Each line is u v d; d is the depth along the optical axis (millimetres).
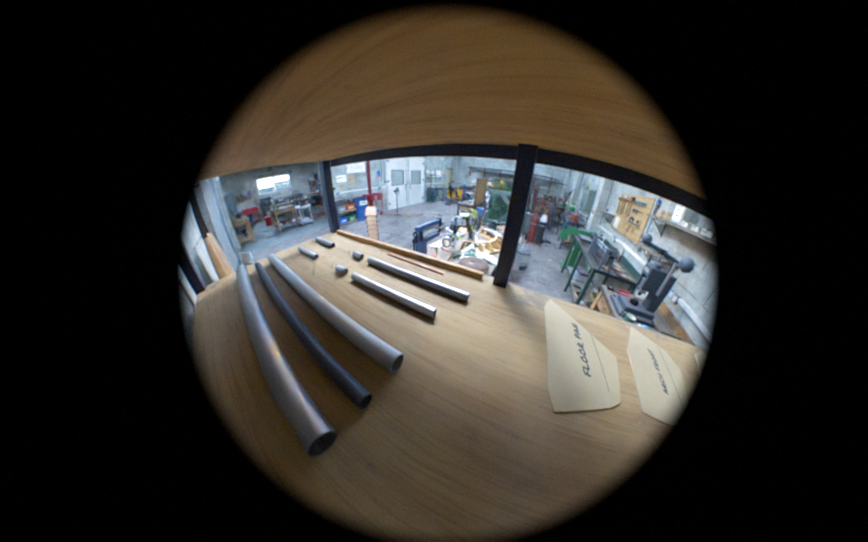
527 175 241
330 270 371
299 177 8208
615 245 2465
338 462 101
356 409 147
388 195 7585
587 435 123
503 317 280
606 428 124
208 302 220
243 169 259
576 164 217
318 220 6413
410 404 159
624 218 2228
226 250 2320
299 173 8111
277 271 351
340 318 221
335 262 404
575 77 50
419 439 131
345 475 94
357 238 531
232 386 122
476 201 5047
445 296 319
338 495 78
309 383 159
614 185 2760
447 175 11821
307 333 199
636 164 144
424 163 8984
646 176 167
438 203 10133
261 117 77
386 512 76
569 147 181
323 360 170
